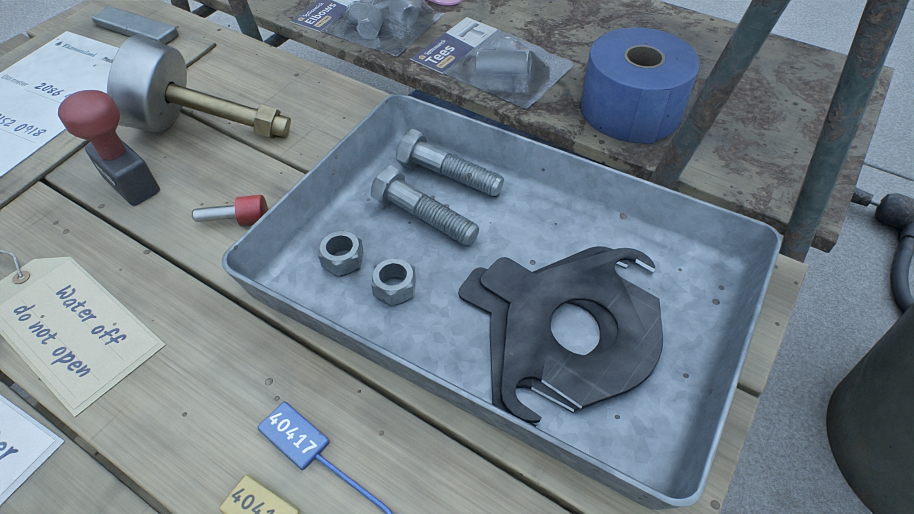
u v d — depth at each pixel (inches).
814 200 21.67
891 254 37.95
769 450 30.28
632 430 12.09
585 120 29.60
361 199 16.11
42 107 18.51
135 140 17.84
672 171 24.24
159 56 16.29
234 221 15.81
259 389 12.84
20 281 14.58
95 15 21.19
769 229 13.72
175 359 13.30
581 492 11.46
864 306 35.56
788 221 25.41
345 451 11.99
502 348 13.09
